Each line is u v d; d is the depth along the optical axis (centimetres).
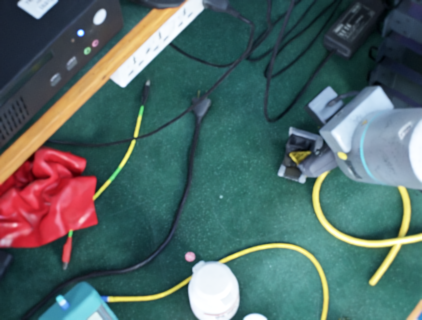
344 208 133.7
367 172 114.2
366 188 135.0
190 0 107.5
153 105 143.0
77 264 131.0
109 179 136.9
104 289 129.1
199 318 126.7
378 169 111.0
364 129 113.6
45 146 140.2
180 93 143.8
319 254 130.5
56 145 140.3
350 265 129.5
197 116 140.5
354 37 143.8
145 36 103.7
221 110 142.1
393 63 132.2
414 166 103.4
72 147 140.0
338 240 131.3
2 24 93.4
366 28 144.5
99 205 135.3
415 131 103.3
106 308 115.3
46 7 94.2
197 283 119.4
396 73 131.5
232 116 141.6
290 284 128.5
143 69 146.2
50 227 130.1
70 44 95.3
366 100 116.2
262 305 127.2
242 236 132.2
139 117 141.3
